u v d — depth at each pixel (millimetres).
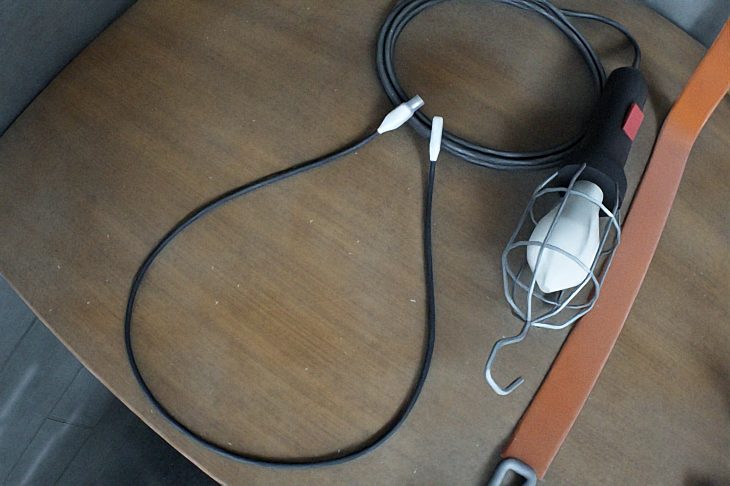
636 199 415
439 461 336
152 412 341
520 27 484
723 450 333
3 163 413
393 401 352
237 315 371
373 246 393
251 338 365
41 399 734
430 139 424
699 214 413
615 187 355
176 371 353
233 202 403
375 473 332
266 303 375
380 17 480
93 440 978
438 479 331
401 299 379
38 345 669
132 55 459
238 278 381
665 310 379
